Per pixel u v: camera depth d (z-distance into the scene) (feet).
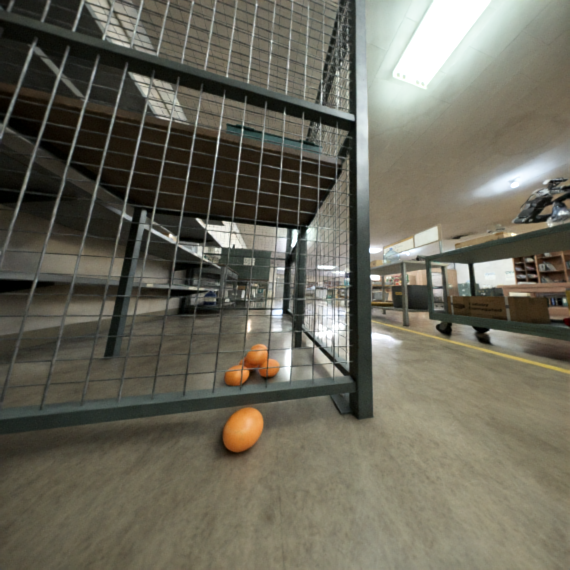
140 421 1.010
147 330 3.344
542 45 3.826
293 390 1.015
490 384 1.554
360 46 1.530
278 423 1.021
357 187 1.310
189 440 0.889
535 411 1.191
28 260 2.187
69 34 0.991
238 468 0.753
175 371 1.654
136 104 2.407
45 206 1.907
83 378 1.481
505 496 0.671
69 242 2.616
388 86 4.641
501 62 4.116
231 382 1.364
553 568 0.493
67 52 1.015
